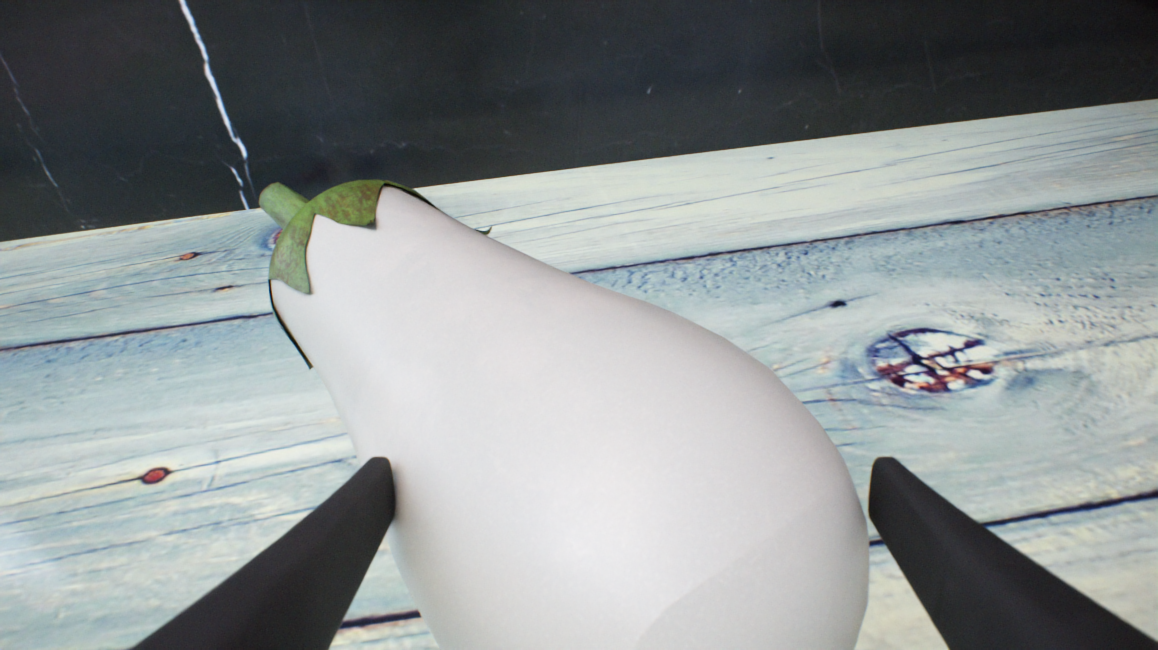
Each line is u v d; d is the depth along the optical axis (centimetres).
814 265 39.0
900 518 9.9
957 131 50.3
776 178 46.9
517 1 42.6
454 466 10.4
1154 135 47.8
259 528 28.1
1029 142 48.3
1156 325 33.3
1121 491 26.4
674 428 9.7
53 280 43.9
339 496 9.9
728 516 9.1
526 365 10.8
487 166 49.3
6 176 45.5
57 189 46.5
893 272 38.0
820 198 44.5
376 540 10.6
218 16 41.1
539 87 46.2
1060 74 50.0
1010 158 46.7
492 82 45.6
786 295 37.2
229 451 31.5
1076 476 27.1
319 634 8.4
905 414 30.2
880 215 42.5
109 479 30.7
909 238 40.4
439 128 47.1
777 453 9.8
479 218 45.7
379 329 13.5
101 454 31.9
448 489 10.4
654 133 49.2
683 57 46.0
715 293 37.8
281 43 42.5
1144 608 22.9
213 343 37.7
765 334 34.9
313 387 34.4
